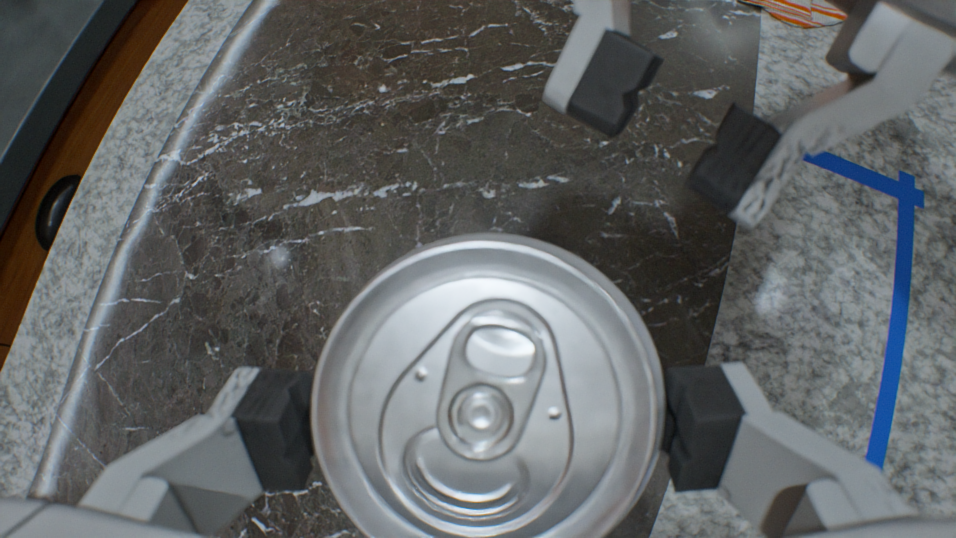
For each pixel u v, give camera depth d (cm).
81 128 52.0
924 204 31.4
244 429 8.2
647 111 36.6
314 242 37.3
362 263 36.3
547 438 8.2
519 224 35.5
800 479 6.5
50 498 34.6
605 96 8.7
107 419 35.8
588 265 9.6
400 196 37.3
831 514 5.4
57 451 35.7
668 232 33.8
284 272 37.0
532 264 8.5
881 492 5.5
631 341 7.9
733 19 38.1
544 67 38.8
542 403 8.3
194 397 35.3
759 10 38.1
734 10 38.3
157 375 36.2
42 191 49.2
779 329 31.0
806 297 31.3
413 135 38.7
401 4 42.9
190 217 39.8
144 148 43.2
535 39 39.8
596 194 35.3
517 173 36.6
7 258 46.8
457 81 39.5
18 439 36.8
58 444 35.9
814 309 30.9
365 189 37.9
